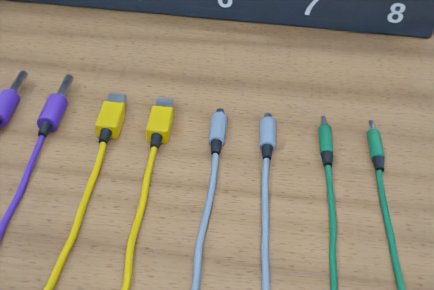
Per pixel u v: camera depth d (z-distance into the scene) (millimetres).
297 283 302
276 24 498
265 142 369
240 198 345
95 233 319
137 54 452
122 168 358
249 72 443
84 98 407
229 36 480
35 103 400
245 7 488
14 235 314
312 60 461
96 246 312
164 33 478
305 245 321
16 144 368
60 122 386
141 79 428
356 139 392
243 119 400
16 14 486
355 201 349
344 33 495
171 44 466
